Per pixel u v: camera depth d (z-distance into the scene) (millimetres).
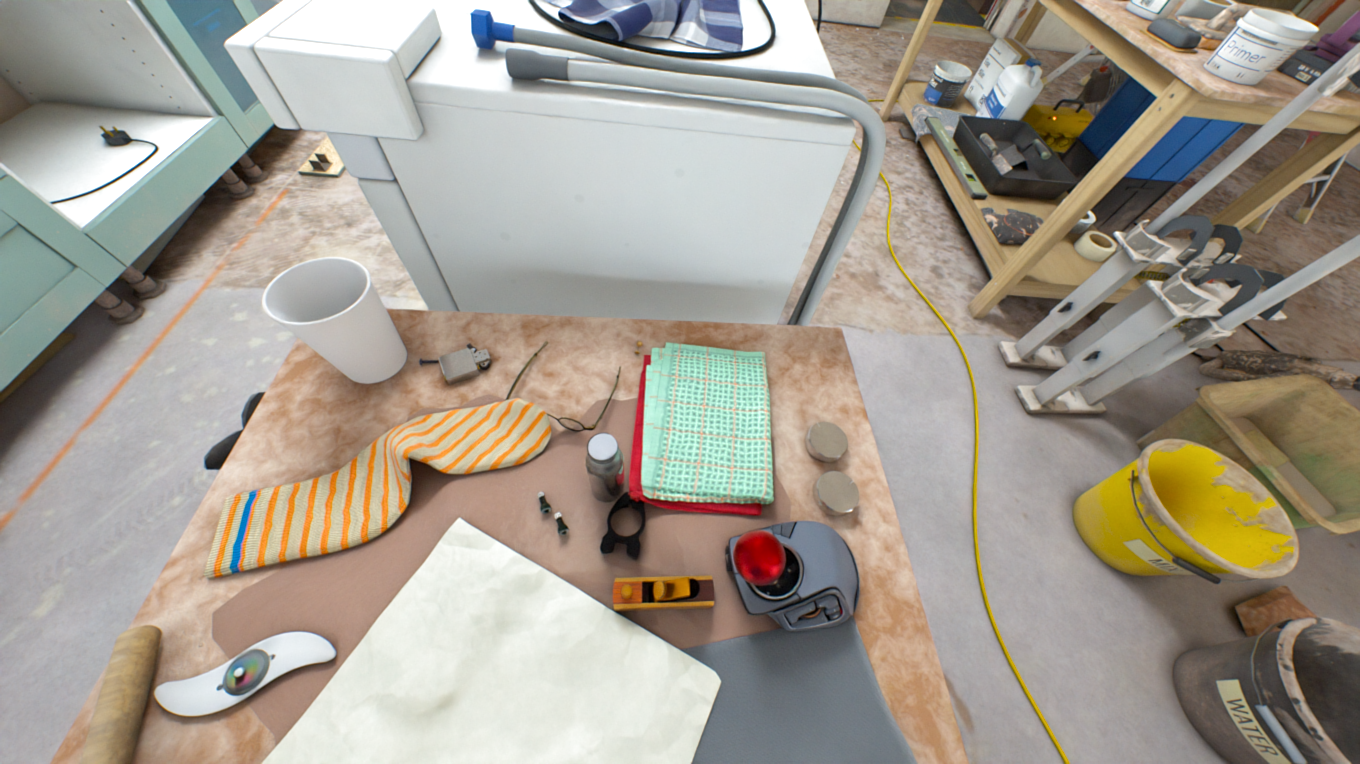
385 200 578
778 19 663
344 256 1537
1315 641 938
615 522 444
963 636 1058
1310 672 972
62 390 1178
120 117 1416
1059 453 1372
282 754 325
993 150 1860
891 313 1643
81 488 1051
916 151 2335
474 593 390
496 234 619
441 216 595
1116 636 1091
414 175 546
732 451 483
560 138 507
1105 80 2301
